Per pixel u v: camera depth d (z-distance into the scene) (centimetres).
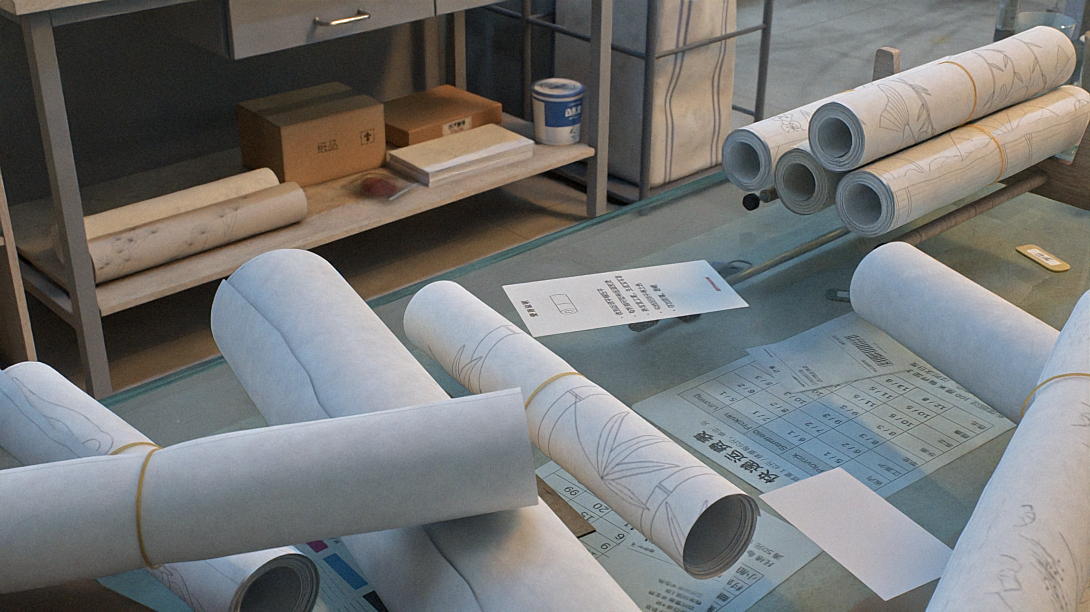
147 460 66.3
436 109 326.6
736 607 88.0
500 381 93.1
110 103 302.0
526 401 90.9
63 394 88.0
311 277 94.0
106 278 250.4
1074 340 82.5
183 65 310.9
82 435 84.0
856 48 461.2
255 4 242.0
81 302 239.4
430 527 70.1
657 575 90.6
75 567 65.2
